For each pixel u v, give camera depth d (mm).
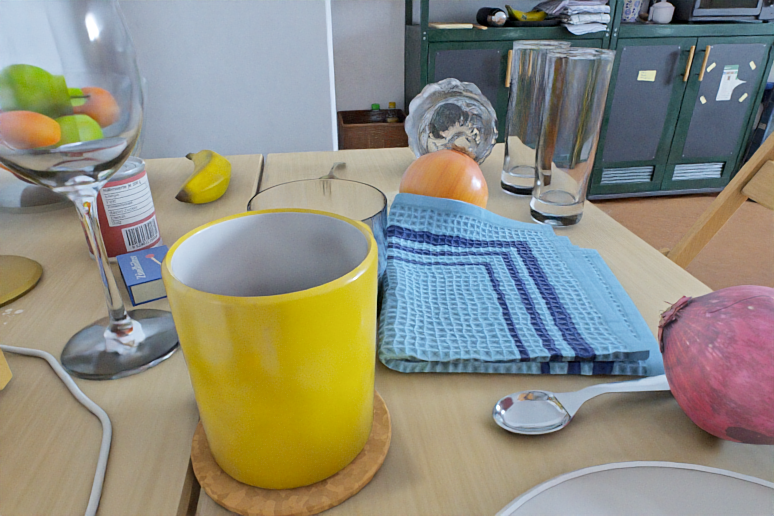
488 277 364
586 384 283
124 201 395
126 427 256
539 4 2229
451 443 246
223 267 236
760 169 796
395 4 2296
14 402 272
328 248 242
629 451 242
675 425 256
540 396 267
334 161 659
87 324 336
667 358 244
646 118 2328
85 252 430
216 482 221
